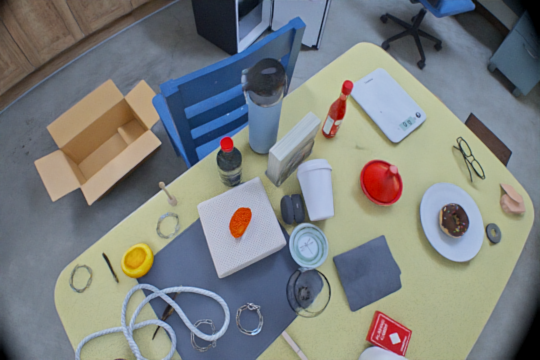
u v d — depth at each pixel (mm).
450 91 1876
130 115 1624
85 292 591
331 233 670
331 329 584
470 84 1920
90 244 1361
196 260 631
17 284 1251
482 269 642
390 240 668
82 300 584
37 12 1421
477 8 2310
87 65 1848
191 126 746
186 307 590
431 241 650
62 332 1183
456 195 711
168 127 1124
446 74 1943
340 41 2016
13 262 1293
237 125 884
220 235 612
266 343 568
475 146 791
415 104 821
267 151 724
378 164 711
